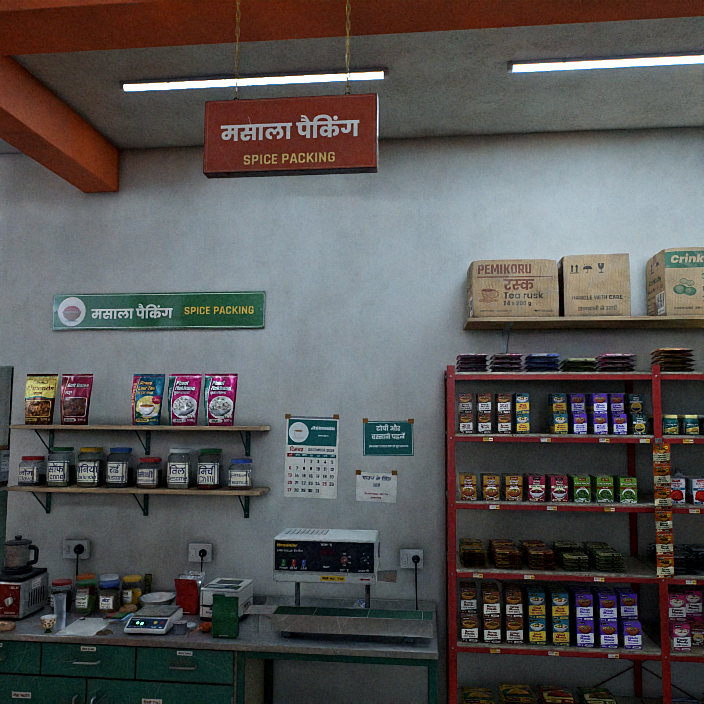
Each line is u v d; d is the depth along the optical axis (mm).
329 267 3543
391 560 3375
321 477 3449
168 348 3601
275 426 3500
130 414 3592
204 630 2988
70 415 3450
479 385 3403
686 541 3230
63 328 3664
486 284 3136
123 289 3659
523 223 3451
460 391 3411
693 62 2707
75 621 3137
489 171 3494
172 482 3371
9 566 3224
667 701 2809
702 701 3137
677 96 3075
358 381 3473
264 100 1743
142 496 3545
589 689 2993
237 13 1894
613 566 2918
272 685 3372
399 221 3523
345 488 3431
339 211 3564
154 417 3415
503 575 2928
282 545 2943
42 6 1874
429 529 3368
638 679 3193
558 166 3457
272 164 1725
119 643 2903
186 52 2722
